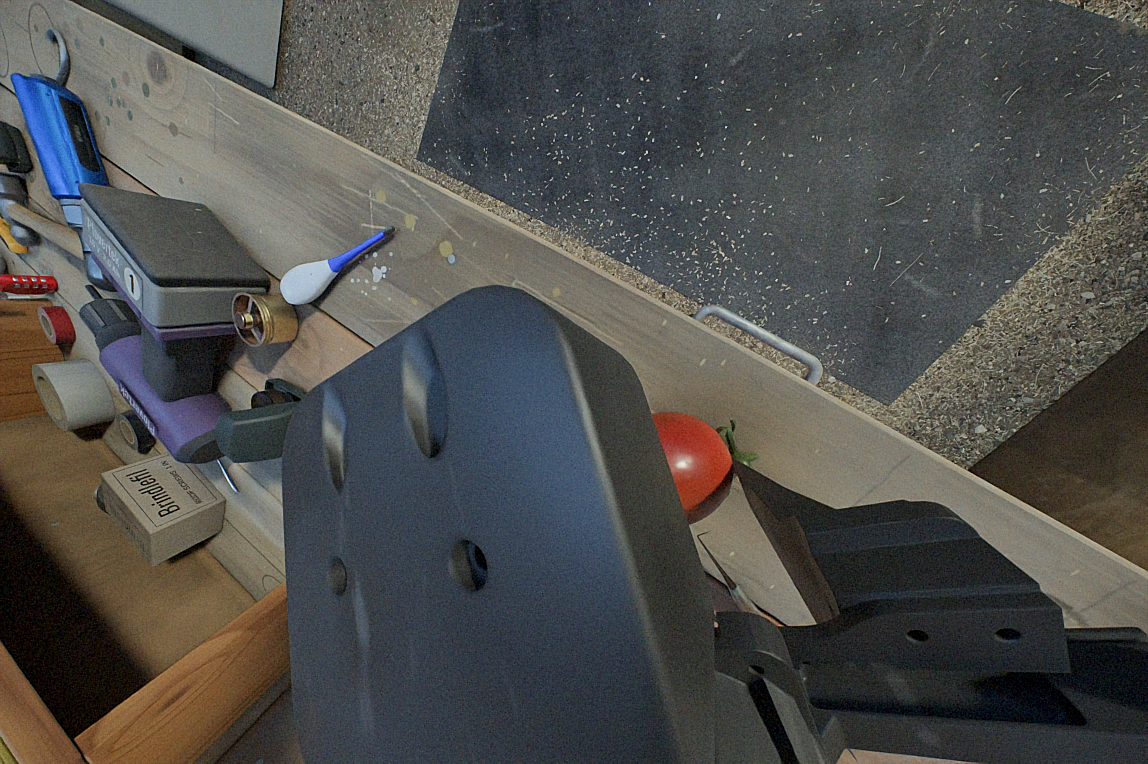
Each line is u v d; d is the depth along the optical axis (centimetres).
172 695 24.4
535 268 18.9
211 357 30.5
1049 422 71.3
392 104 114.3
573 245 104.5
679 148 87.4
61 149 29.7
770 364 16.0
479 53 99.2
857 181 76.0
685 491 12.5
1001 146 66.0
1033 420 74.3
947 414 80.9
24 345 48.0
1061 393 71.9
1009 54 62.4
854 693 6.0
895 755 18.5
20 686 20.6
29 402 51.6
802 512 8.9
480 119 104.3
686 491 12.5
